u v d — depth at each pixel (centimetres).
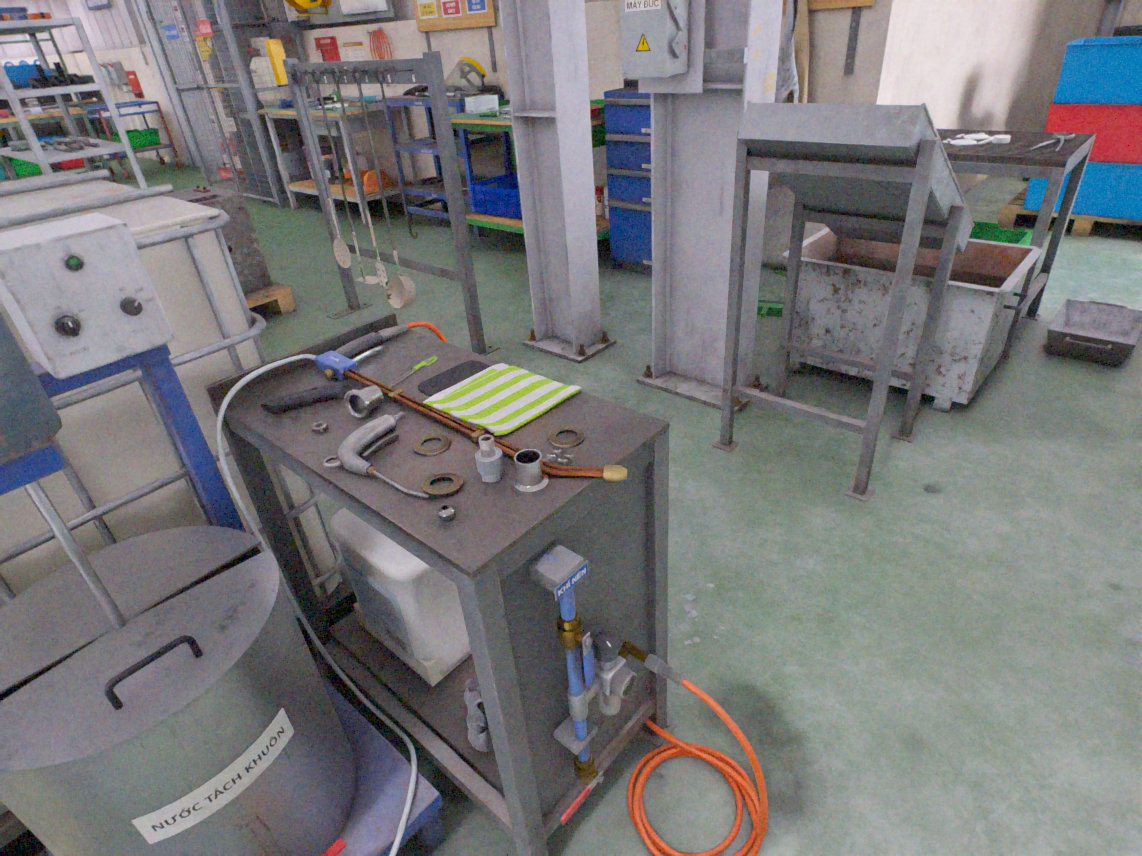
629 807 131.8
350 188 572.1
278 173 660.9
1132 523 190.8
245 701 90.4
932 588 175.5
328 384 124.5
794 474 221.8
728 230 237.7
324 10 560.2
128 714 81.3
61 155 387.6
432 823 124.7
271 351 341.4
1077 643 157.9
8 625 95.6
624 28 202.4
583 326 306.2
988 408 247.6
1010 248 250.8
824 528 198.2
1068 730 139.8
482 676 91.7
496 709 93.9
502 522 86.4
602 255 438.0
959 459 222.3
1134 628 160.3
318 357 128.0
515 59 261.1
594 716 120.9
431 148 484.7
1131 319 284.4
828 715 146.7
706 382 275.7
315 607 150.7
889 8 299.4
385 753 129.3
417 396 117.8
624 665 108.5
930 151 154.7
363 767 127.2
